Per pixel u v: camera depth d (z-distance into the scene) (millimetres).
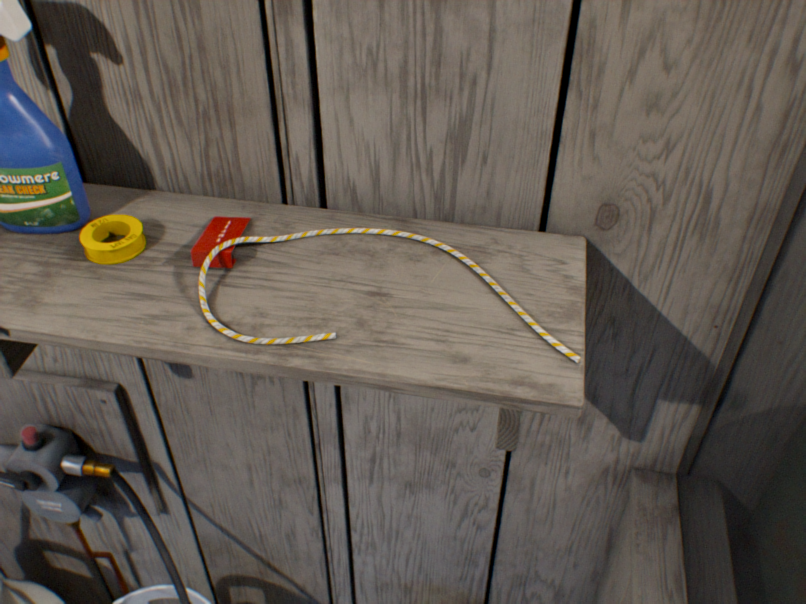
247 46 668
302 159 734
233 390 979
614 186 693
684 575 832
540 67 633
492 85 651
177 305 658
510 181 708
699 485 917
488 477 1002
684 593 817
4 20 607
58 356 998
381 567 1199
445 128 685
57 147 684
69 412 1044
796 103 615
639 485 917
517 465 975
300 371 611
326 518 1137
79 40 693
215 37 668
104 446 1083
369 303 660
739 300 749
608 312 788
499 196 721
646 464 930
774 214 682
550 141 675
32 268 695
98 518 1126
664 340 799
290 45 661
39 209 709
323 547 1195
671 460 917
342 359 611
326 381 613
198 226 741
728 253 717
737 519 967
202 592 1365
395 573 1203
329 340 627
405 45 642
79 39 693
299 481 1085
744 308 754
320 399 961
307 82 680
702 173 669
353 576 1268
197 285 677
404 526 1112
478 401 597
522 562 1118
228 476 1109
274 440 1033
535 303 660
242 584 1318
